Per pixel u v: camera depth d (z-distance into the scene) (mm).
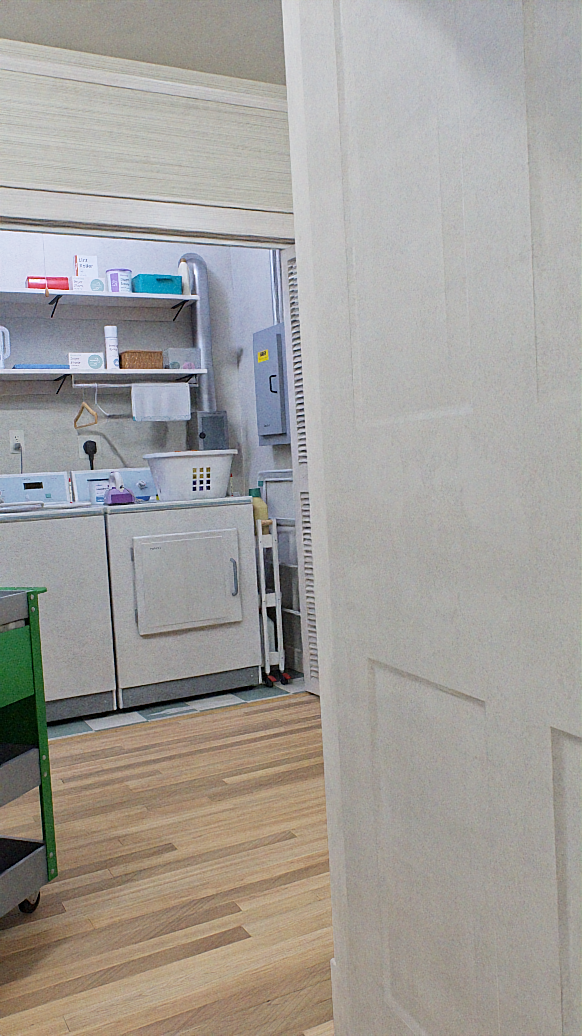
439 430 1024
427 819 1120
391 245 1095
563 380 831
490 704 971
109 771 3072
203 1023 1639
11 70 3262
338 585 1307
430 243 1015
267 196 3764
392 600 1158
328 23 1202
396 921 1221
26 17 3111
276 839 2433
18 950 1931
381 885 1256
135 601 3780
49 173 3341
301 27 1281
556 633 859
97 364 4215
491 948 1016
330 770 1466
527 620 899
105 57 3427
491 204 903
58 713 3657
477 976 1041
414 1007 1194
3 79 3255
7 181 3238
